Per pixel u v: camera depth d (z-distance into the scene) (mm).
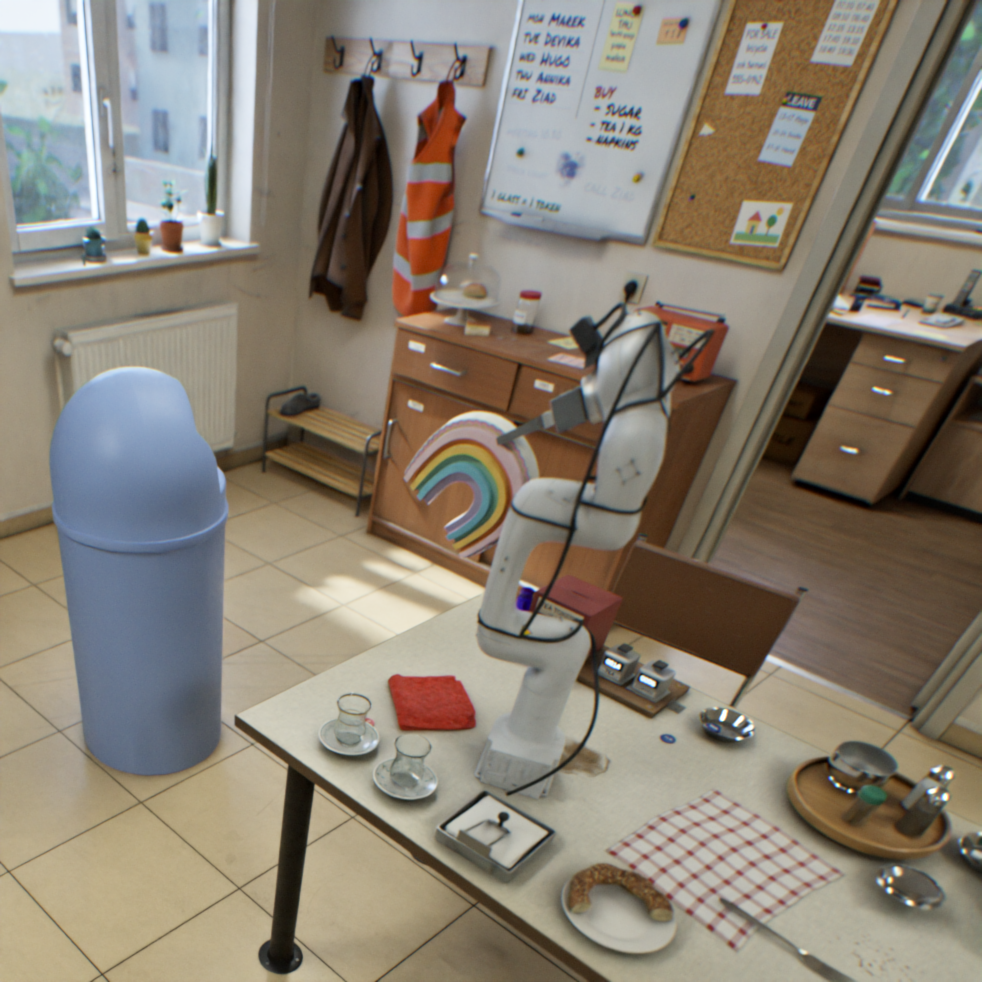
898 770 2696
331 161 3374
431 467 1439
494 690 1630
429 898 2237
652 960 1169
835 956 1185
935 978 1163
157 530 1996
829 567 3715
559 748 1381
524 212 3027
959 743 2775
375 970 2062
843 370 4455
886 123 2245
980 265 3977
